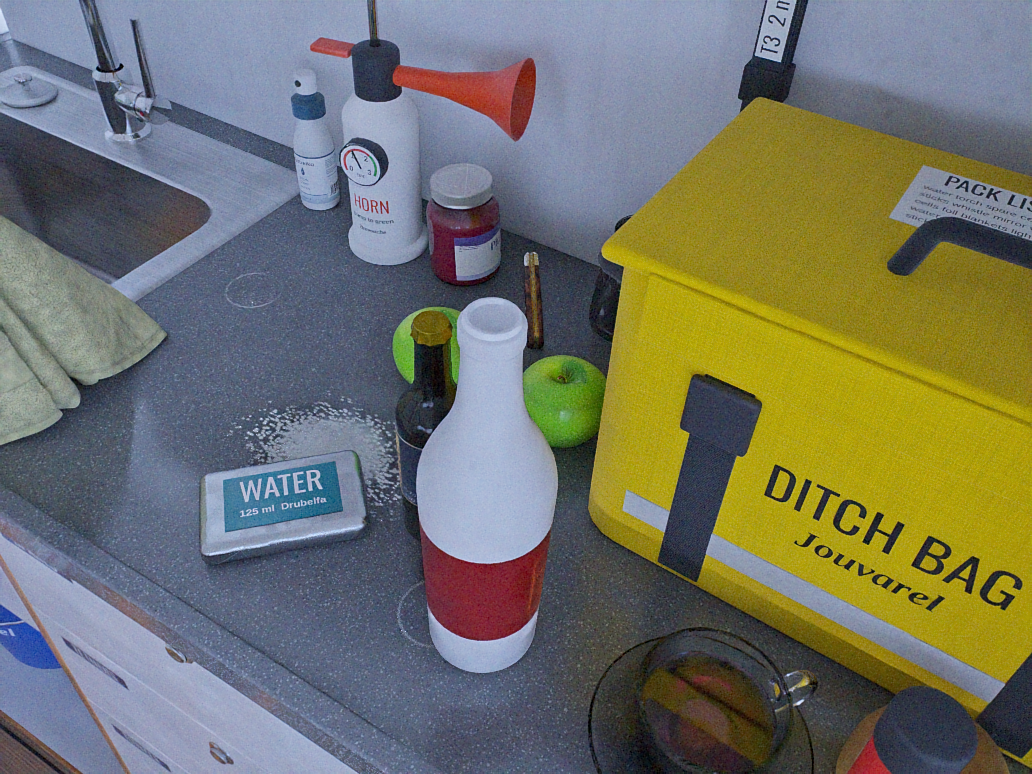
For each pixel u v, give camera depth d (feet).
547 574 2.183
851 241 1.733
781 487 1.816
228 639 1.976
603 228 2.980
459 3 2.770
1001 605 1.673
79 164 3.608
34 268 2.309
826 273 1.656
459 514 1.595
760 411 1.713
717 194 1.839
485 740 1.884
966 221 1.557
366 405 2.573
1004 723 1.836
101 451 2.415
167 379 2.620
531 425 1.602
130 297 2.862
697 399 1.766
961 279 1.656
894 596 1.814
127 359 2.616
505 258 3.107
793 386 1.620
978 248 1.553
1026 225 1.788
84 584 2.162
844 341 1.528
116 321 2.641
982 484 1.517
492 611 1.797
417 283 2.988
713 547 2.035
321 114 3.048
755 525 1.922
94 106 3.744
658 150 2.698
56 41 3.994
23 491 2.310
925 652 1.849
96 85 3.410
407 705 1.933
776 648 2.063
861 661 1.981
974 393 1.449
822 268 1.667
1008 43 2.063
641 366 1.843
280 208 3.276
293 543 2.165
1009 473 1.476
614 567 2.205
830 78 2.312
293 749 2.193
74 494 2.309
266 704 1.947
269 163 3.471
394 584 2.148
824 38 2.263
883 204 1.831
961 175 1.923
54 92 3.781
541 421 2.339
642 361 1.833
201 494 2.236
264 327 2.801
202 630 1.990
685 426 1.827
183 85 3.707
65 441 2.436
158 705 2.685
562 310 2.914
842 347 1.532
